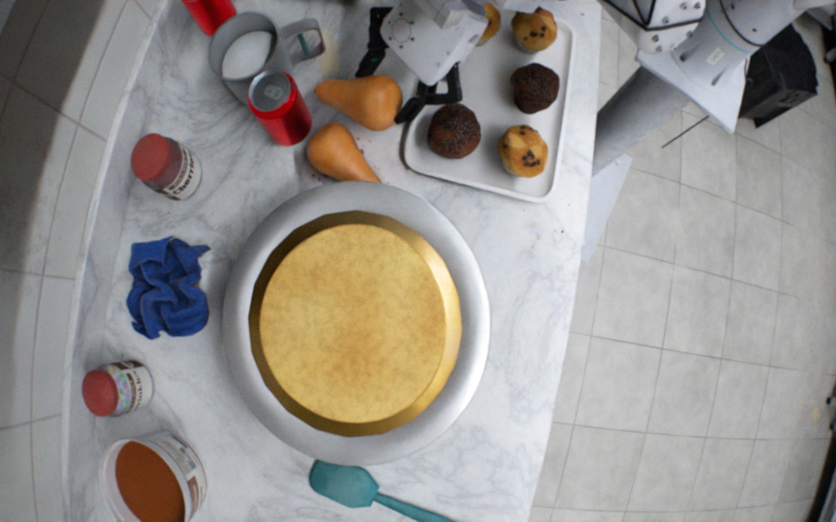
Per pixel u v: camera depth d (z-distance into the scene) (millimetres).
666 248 1564
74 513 522
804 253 1577
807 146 1631
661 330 1534
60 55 420
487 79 664
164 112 655
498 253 642
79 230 548
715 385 1516
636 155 1596
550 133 657
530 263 641
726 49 582
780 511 1457
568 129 662
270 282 483
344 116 657
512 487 609
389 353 476
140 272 603
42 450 477
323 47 635
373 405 471
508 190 633
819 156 1629
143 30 584
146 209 639
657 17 364
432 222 525
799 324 1545
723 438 1495
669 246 1565
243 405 614
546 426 619
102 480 501
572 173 655
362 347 476
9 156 376
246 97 620
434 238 523
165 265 611
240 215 641
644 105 864
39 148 429
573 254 643
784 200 1598
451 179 632
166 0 593
